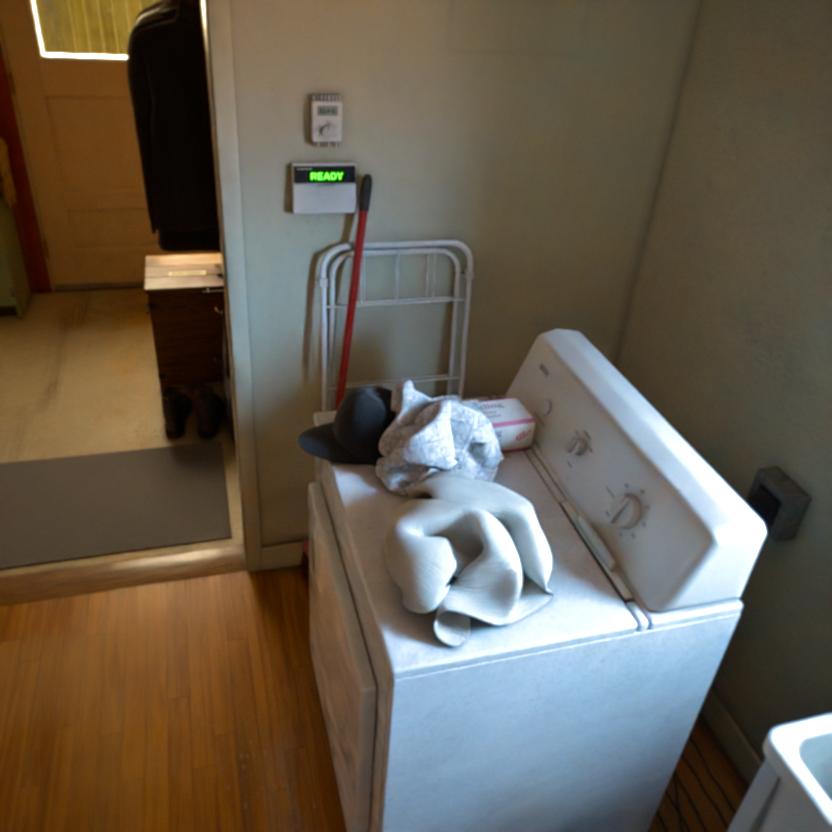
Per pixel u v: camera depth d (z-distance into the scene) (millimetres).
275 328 2064
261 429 2226
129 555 2521
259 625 2314
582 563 1299
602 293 2298
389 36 1747
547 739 1302
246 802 1856
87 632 2248
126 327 3840
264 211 1885
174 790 1869
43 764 1901
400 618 1170
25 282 3985
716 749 2067
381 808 1290
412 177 1941
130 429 3113
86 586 2390
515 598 1168
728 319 1912
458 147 1932
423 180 1954
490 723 1227
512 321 2263
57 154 3779
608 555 1285
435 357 2257
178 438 3084
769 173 1732
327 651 1578
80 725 1997
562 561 1299
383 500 1402
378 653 1185
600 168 2072
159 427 3139
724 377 1948
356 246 1944
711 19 1870
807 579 1736
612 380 1495
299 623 2331
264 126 1778
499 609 1163
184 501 2757
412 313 2155
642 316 2282
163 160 2510
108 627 2269
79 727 1992
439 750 1229
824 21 1548
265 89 1735
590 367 1532
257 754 1963
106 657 2179
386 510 1379
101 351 3623
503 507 1213
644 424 1367
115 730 1992
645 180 2130
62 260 4049
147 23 2416
